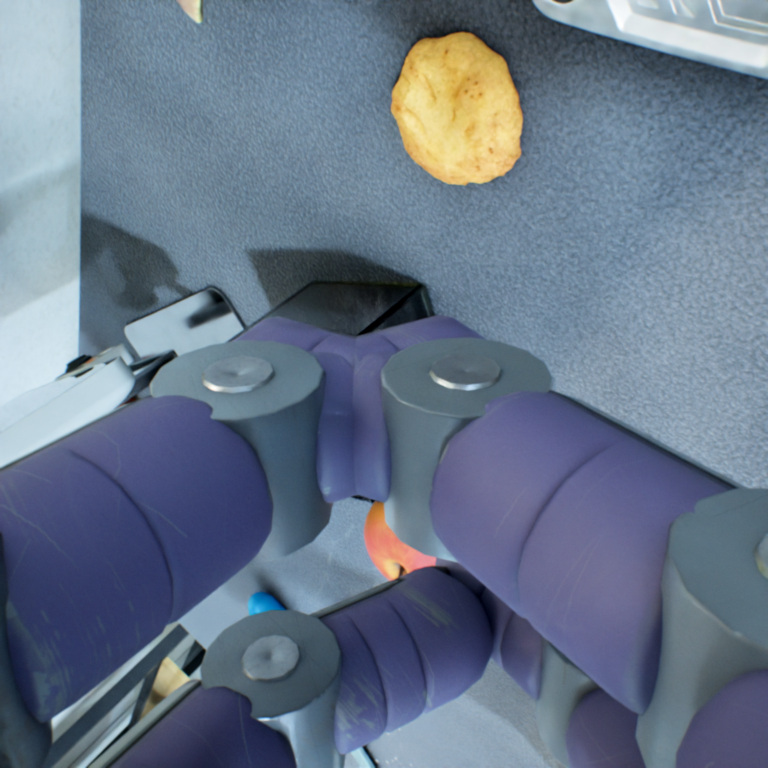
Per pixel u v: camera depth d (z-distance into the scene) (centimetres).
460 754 67.0
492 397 8.7
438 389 8.8
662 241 30.4
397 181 36.6
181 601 7.9
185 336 55.9
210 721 10.4
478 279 36.9
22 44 49.7
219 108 41.2
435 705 12.2
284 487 9.0
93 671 7.2
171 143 45.2
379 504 43.8
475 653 12.2
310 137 38.4
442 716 65.2
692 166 28.2
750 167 27.1
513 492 7.7
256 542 8.6
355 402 9.3
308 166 39.6
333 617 12.1
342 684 11.3
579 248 32.7
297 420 8.7
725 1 24.4
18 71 50.8
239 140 41.6
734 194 27.9
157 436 8.0
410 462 8.9
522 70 30.0
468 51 30.0
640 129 28.6
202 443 8.1
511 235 34.4
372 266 40.7
